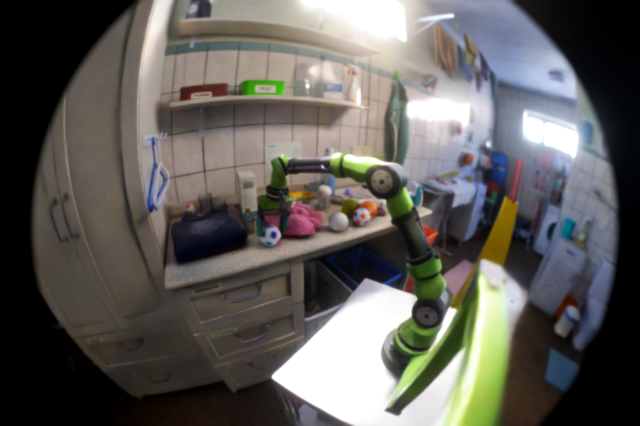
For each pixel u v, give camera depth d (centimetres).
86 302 38.8
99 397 45.4
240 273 64.4
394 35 122.7
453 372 46.1
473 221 245.4
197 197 95.2
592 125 64.0
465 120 209.1
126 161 39.0
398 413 31.7
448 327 22.6
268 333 76.2
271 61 85.7
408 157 169.8
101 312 43.1
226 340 71.7
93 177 33.6
